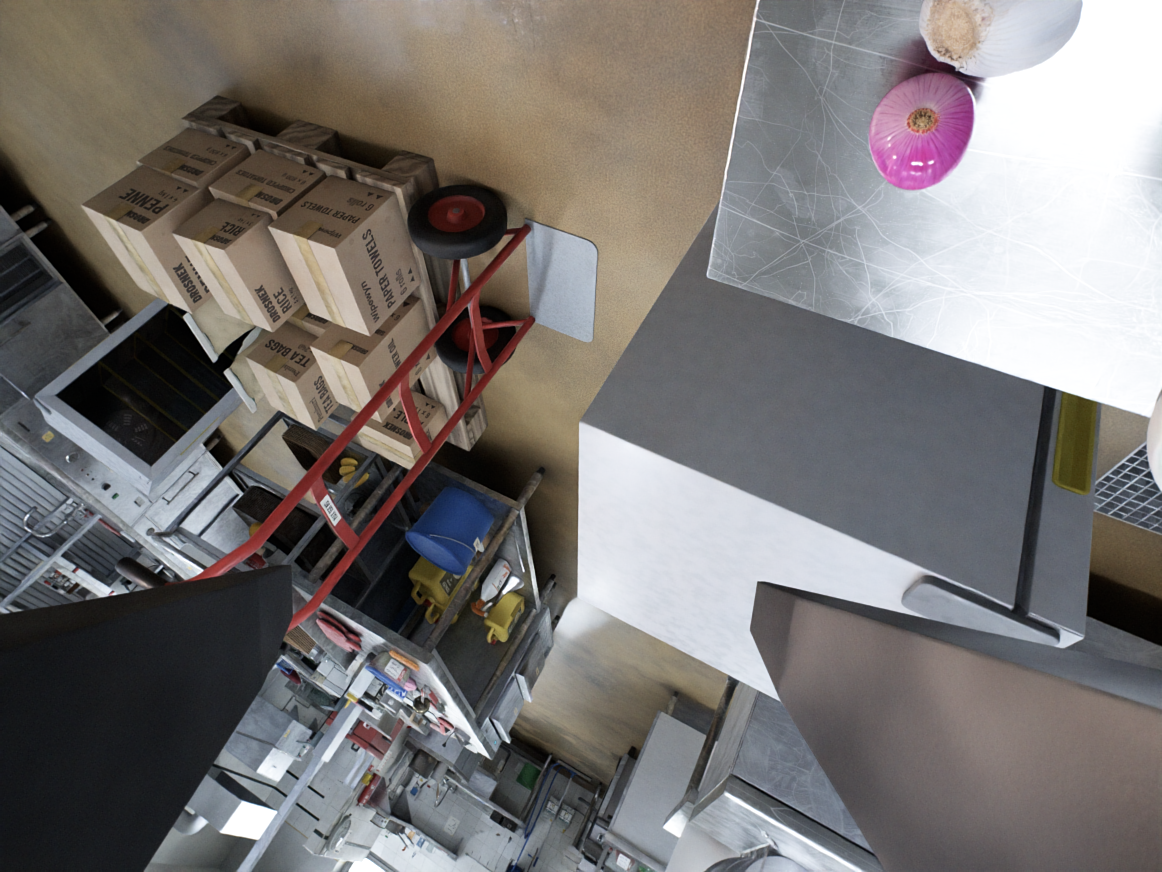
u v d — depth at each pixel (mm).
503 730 3429
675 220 1494
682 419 657
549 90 1406
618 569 881
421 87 1571
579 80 1354
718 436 644
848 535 580
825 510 594
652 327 730
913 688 80
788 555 649
